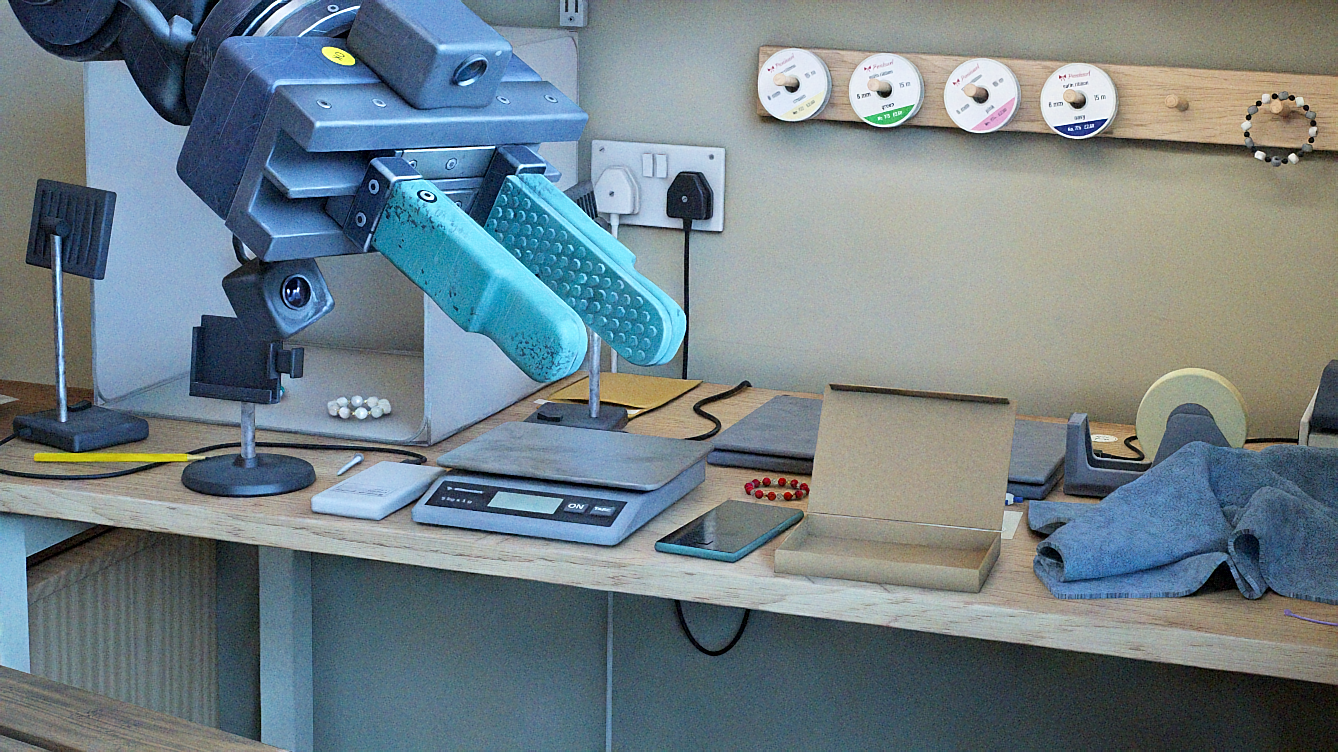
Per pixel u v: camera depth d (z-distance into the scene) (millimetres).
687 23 2539
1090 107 2369
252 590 2855
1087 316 2457
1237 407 2128
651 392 2502
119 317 2437
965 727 2588
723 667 2670
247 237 699
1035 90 2412
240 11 730
